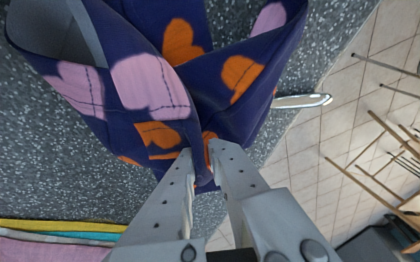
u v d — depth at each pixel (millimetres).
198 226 270
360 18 142
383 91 1430
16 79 119
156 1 101
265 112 152
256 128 157
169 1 101
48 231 200
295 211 54
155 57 87
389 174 2244
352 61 1216
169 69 91
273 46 100
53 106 132
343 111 1466
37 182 167
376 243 2996
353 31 147
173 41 114
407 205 1315
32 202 179
